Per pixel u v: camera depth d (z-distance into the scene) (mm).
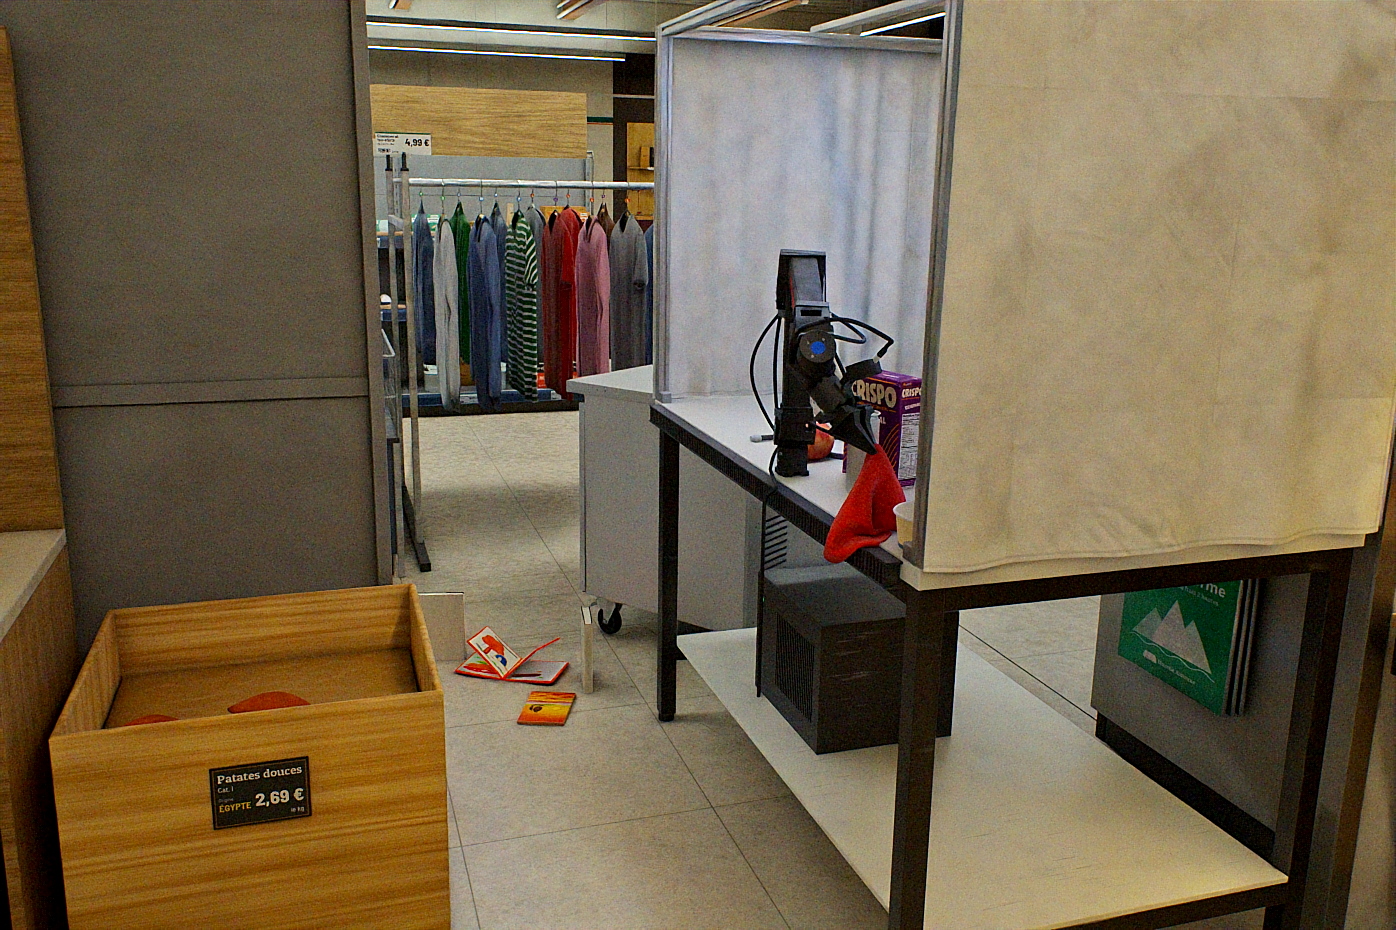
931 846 2270
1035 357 1762
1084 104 1684
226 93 2280
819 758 2605
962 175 1640
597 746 3140
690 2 16064
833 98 3113
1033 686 3562
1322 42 1770
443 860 2080
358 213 2401
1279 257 1839
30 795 1955
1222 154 1774
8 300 2178
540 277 5342
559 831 2731
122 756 1871
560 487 5743
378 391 2472
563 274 4463
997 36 1611
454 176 7579
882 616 2615
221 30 2254
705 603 3556
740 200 3095
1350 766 2231
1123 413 1811
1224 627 2565
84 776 1860
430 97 7510
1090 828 2345
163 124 2259
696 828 2753
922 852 1920
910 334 3356
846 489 2211
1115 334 1780
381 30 15007
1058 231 1723
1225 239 1815
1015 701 2910
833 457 2489
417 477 4670
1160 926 2123
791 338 1968
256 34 2274
